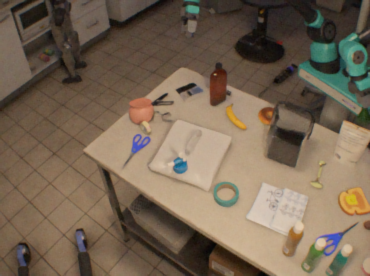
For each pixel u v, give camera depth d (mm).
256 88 3038
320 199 1257
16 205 2271
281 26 3838
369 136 1248
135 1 3901
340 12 4113
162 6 4337
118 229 2123
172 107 1677
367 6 1468
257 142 1487
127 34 3855
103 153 1490
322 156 1407
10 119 2934
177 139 1461
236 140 1502
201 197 1305
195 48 3554
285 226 1173
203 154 1401
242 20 3963
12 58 2910
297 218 1189
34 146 2676
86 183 2392
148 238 1807
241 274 1501
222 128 1559
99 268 1936
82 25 3452
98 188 2357
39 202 2287
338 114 1850
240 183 1339
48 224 2159
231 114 1580
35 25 3018
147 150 1489
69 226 2146
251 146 1472
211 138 1454
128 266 1942
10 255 1993
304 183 1317
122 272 1915
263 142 1485
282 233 1162
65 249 2028
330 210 1219
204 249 1744
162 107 1682
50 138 2731
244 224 1210
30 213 2223
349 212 1191
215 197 1271
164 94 1728
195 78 1833
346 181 1305
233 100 1691
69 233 2109
